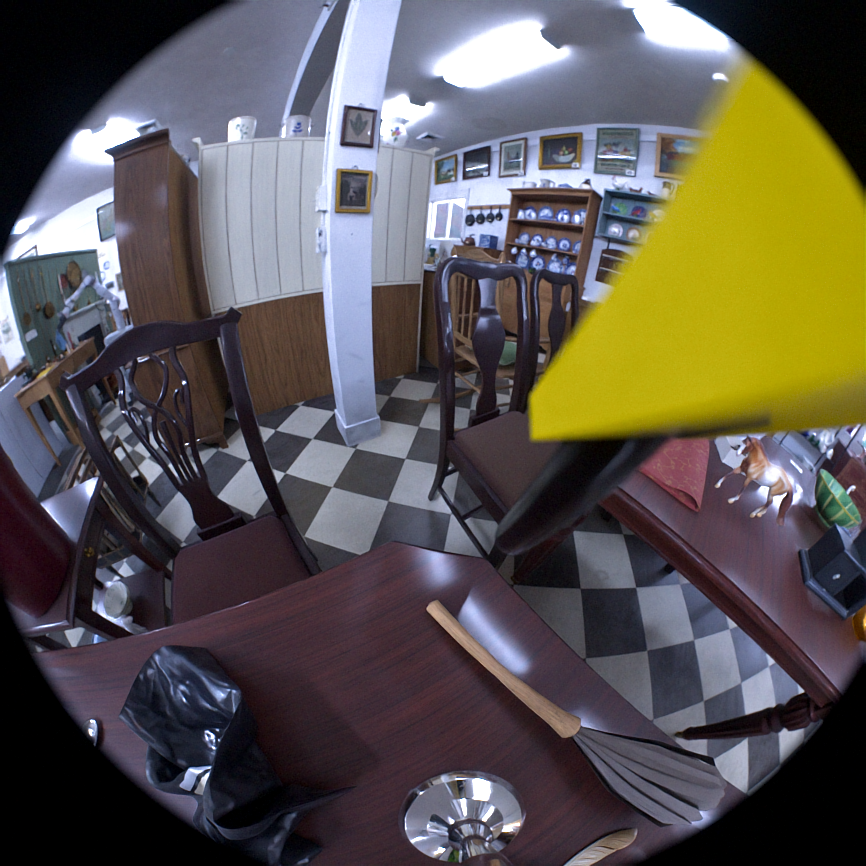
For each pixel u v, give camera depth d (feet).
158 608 1.468
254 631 0.591
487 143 9.165
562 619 2.693
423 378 7.428
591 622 2.623
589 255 8.211
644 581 3.030
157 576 1.746
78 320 3.174
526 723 0.467
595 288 8.718
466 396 6.847
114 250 5.652
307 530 3.415
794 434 3.889
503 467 2.681
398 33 1.924
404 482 4.402
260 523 1.829
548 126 6.438
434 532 3.695
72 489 0.907
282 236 3.758
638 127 4.189
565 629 2.579
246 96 3.240
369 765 0.333
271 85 3.199
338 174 2.304
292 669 0.530
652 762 0.197
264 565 1.546
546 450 2.948
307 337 5.268
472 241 11.739
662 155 4.212
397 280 5.785
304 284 4.591
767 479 0.941
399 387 6.911
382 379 7.131
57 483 1.997
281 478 4.093
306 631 0.646
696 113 2.109
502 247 11.504
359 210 2.772
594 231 7.618
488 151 9.167
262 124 5.645
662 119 3.229
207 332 1.260
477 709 0.512
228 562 1.472
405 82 4.300
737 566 0.818
